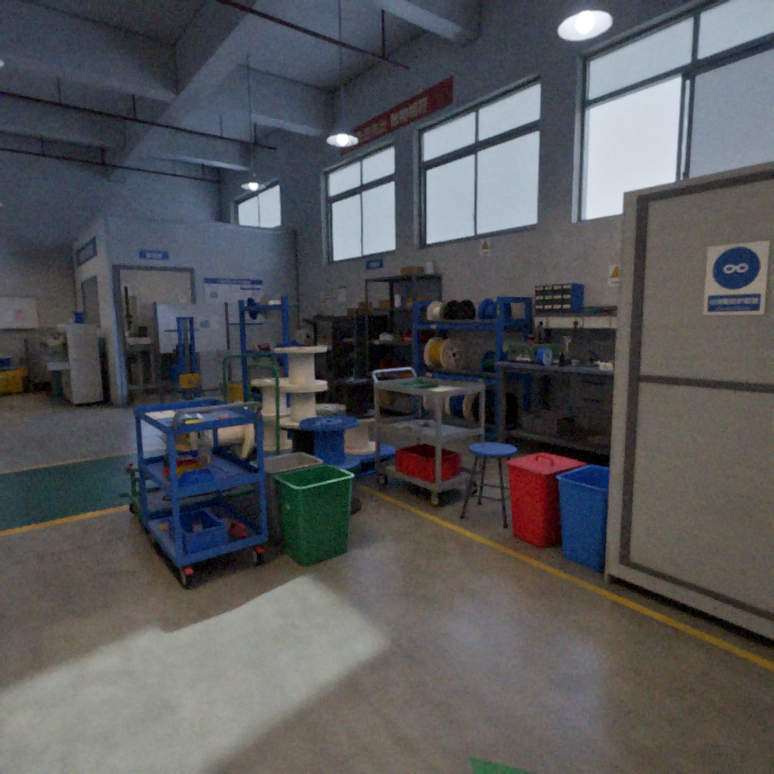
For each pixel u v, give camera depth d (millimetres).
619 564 2378
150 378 11216
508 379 5613
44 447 5308
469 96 5737
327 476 2967
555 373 4363
